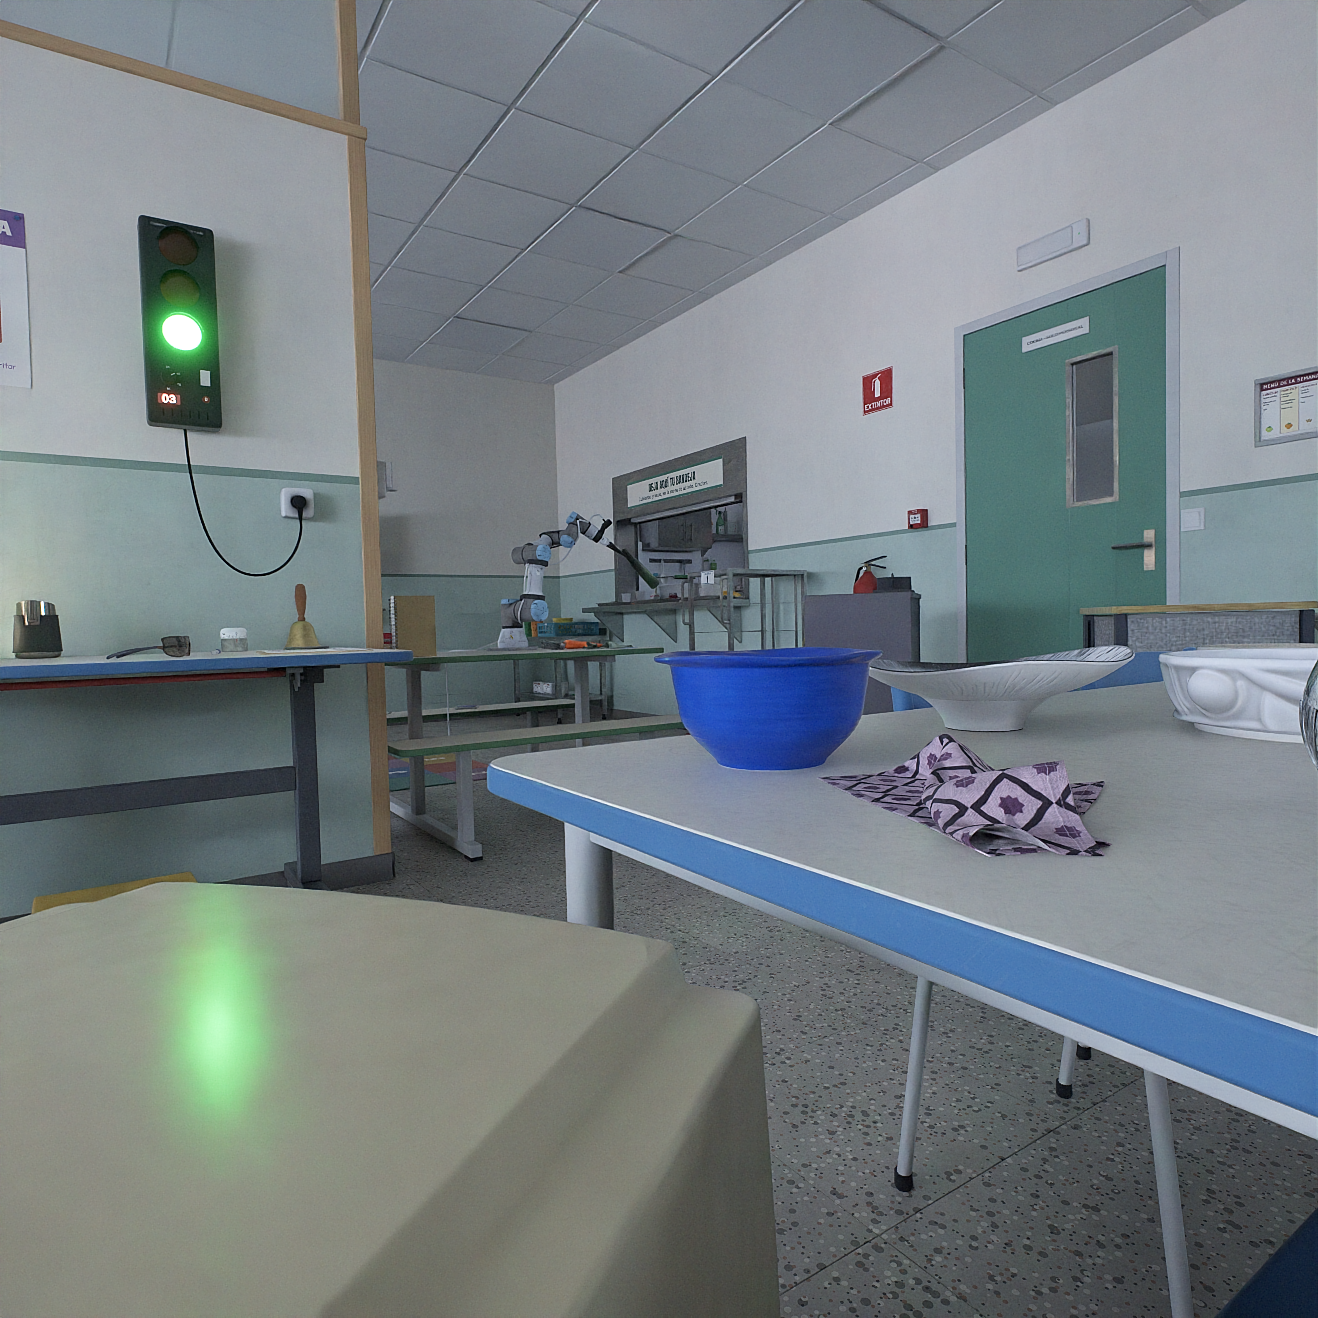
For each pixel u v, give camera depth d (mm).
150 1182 211
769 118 3633
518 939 370
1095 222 3480
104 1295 175
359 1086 254
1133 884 353
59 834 2132
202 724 2303
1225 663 727
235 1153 222
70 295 2124
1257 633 2424
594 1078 269
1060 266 3612
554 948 359
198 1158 221
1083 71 3370
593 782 614
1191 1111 1282
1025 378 3768
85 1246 190
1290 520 2957
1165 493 3298
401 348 6471
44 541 2104
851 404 4631
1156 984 261
